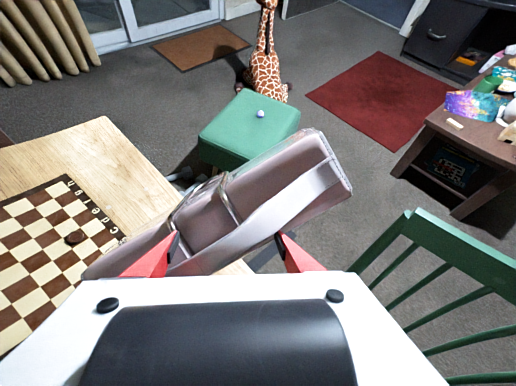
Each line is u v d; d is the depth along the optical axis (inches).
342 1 131.16
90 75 82.00
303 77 94.14
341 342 2.45
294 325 2.54
